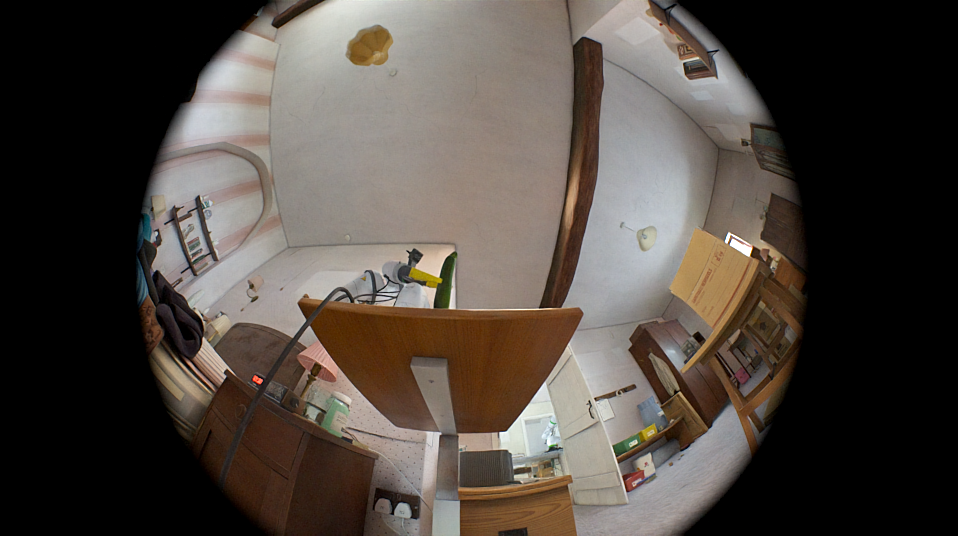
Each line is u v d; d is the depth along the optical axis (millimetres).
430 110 1412
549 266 2330
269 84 717
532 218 2012
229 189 928
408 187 1812
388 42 630
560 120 1445
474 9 721
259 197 1487
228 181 877
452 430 408
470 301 2589
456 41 986
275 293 1117
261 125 970
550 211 1968
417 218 1991
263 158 1230
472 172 1760
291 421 190
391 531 166
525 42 972
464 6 691
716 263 430
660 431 927
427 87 1275
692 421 747
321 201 1794
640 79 956
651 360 1823
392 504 249
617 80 1060
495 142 1602
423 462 420
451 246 2091
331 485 164
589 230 2075
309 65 823
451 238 2122
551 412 3961
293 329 844
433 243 2148
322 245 2093
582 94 1135
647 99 1091
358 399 595
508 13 743
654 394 1614
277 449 127
